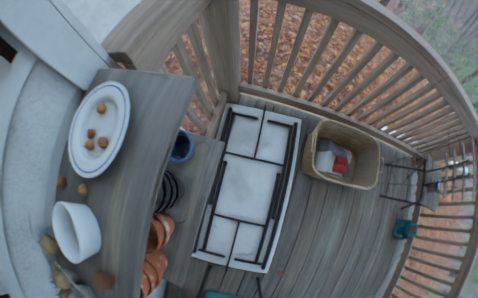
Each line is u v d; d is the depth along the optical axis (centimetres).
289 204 106.7
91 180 16.4
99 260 13.4
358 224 99.4
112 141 16.0
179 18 32.6
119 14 182.0
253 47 74.9
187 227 47.8
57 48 10.5
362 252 92.2
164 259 42.4
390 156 111.8
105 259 13.6
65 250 9.8
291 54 71.4
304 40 218.1
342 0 31.1
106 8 146.6
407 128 80.5
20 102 7.3
